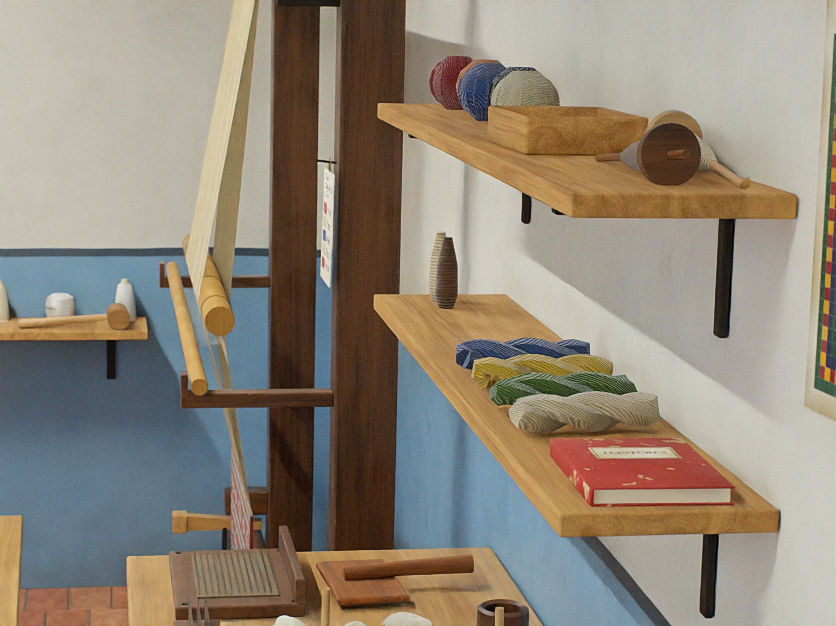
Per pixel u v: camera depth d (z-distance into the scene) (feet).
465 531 11.913
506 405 7.797
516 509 10.427
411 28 13.941
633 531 6.259
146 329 17.251
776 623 6.386
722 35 6.920
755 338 6.579
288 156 16.312
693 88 7.263
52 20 17.319
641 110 7.967
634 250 8.079
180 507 18.282
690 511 6.284
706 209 6.111
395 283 11.816
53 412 17.929
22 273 17.662
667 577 7.623
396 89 11.611
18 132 17.439
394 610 9.878
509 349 8.353
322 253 12.037
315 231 16.461
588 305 8.853
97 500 18.140
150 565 10.536
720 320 6.838
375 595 9.894
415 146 13.781
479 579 10.428
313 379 16.682
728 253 6.797
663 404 7.667
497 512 10.935
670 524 6.276
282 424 16.704
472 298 10.451
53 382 17.881
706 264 7.112
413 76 13.859
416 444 13.786
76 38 17.380
